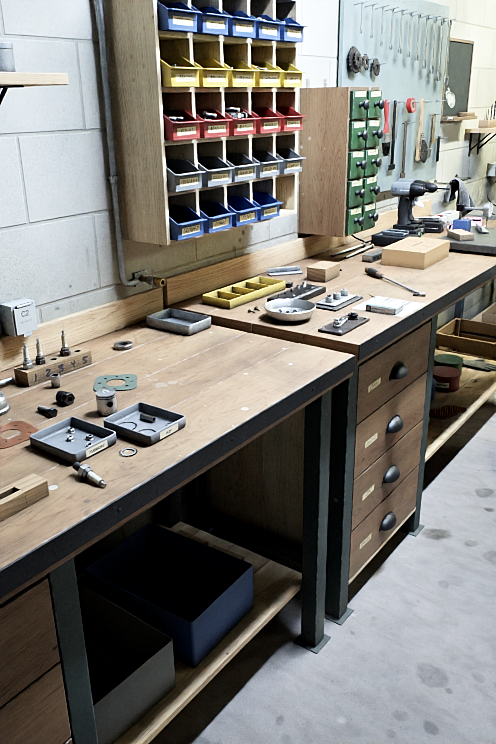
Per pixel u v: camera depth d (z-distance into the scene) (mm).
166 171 1724
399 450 2203
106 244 1834
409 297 2097
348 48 2554
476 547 2414
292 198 2219
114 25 1659
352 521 2010
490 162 4188
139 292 1972
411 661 1932
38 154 1608
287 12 2034
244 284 2206
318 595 1921
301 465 2050
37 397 1482
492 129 3661
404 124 3031
